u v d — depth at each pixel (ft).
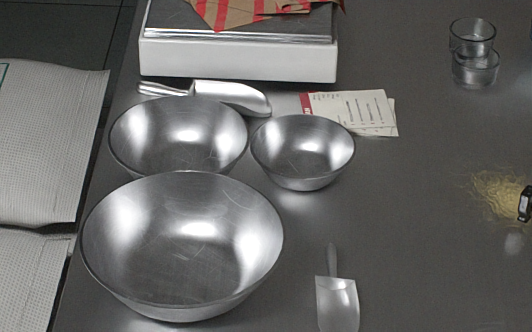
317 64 6.236
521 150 5.961
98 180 5.712
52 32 11.904
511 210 5.596
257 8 6.316
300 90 6.335
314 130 5.869
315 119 5.853
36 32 11.898
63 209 6.635
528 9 7.036
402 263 5.297
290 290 5.150
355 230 5.465
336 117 6.118
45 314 6.005
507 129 6.097
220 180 5.320
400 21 6.902
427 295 5.142
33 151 6.789
